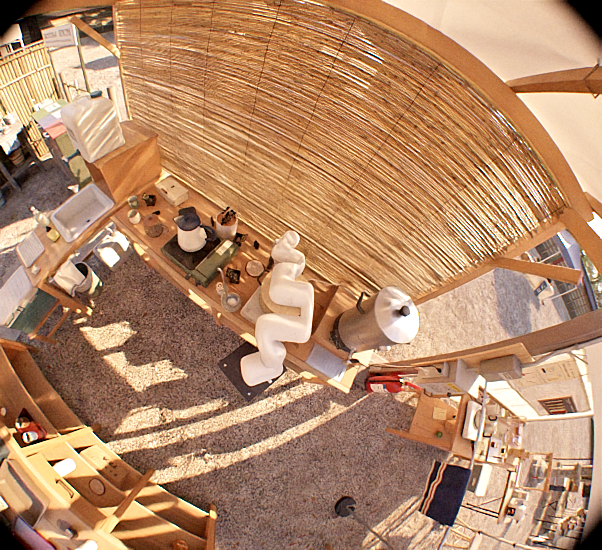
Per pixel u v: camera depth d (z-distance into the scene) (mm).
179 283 1412
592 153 140
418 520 1246
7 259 959
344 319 938
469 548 780
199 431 1230
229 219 1107
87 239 950
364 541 1064
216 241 1068
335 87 478
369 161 625
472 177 471
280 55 448
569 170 261
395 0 221
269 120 663
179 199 1129
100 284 1328
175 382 1342
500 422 1215
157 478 949
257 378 680
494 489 1598
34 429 469
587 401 664
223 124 757
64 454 512
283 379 1627
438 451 1707
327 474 1351
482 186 470
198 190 1230
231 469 1170
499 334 3097
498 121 319
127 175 973
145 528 504
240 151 841
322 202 865
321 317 1109
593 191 236
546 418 1123
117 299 1399
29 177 1304
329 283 1278
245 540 883
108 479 621
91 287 1201
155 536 498
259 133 727
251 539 901
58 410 750
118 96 2514
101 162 750
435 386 993
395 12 245
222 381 1475
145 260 1482
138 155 954
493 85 267
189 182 1208
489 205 494
